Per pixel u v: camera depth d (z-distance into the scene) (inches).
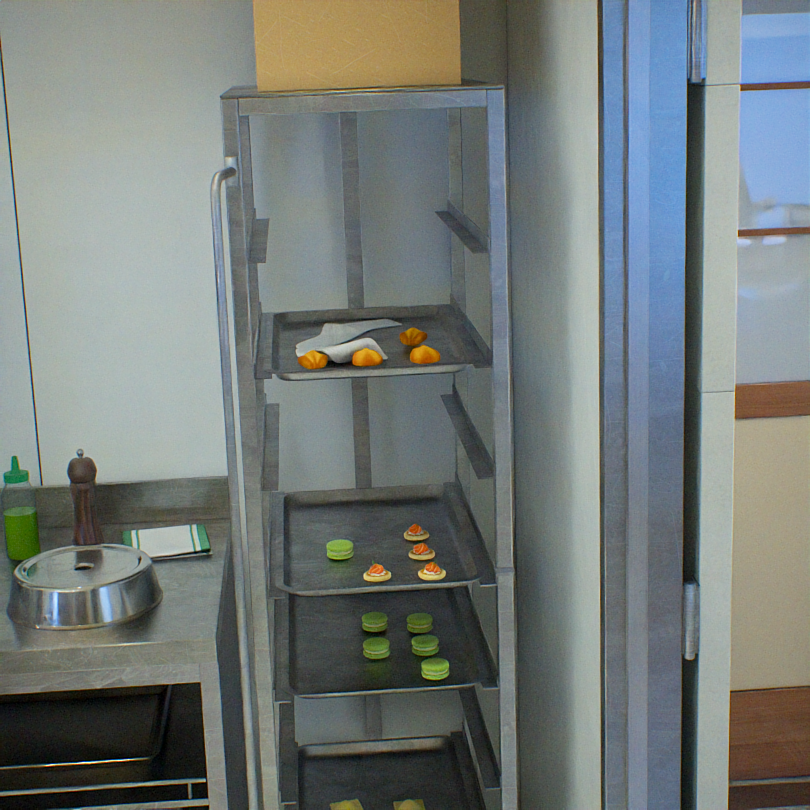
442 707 118.39
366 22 85.31
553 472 96.55
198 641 89.72
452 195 106.25
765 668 142.75
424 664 94.65
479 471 90.01
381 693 92.77
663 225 76.48
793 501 139.08
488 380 112.59
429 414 112.84
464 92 83.53
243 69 106.03
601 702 83.44
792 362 177.23
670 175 75.92
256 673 90.49
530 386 104.36
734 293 77.70
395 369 87.96
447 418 113.02
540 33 92.96
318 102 83.04
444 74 86.31
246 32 105.47
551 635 100.78
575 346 86.60
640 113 74.49
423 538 100.51
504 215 85.27
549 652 102.02
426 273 110.37
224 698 94.51
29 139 106.00
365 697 115.06
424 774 111.00
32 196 106.91
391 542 100.52
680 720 82.92
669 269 77.03
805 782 144.50
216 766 92.17
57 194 107.02
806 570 140.77
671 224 76.50
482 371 112.40
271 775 92.08
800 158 132.04
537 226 97.86
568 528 92.06
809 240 133.80
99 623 92.02
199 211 108.06
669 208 76.31
